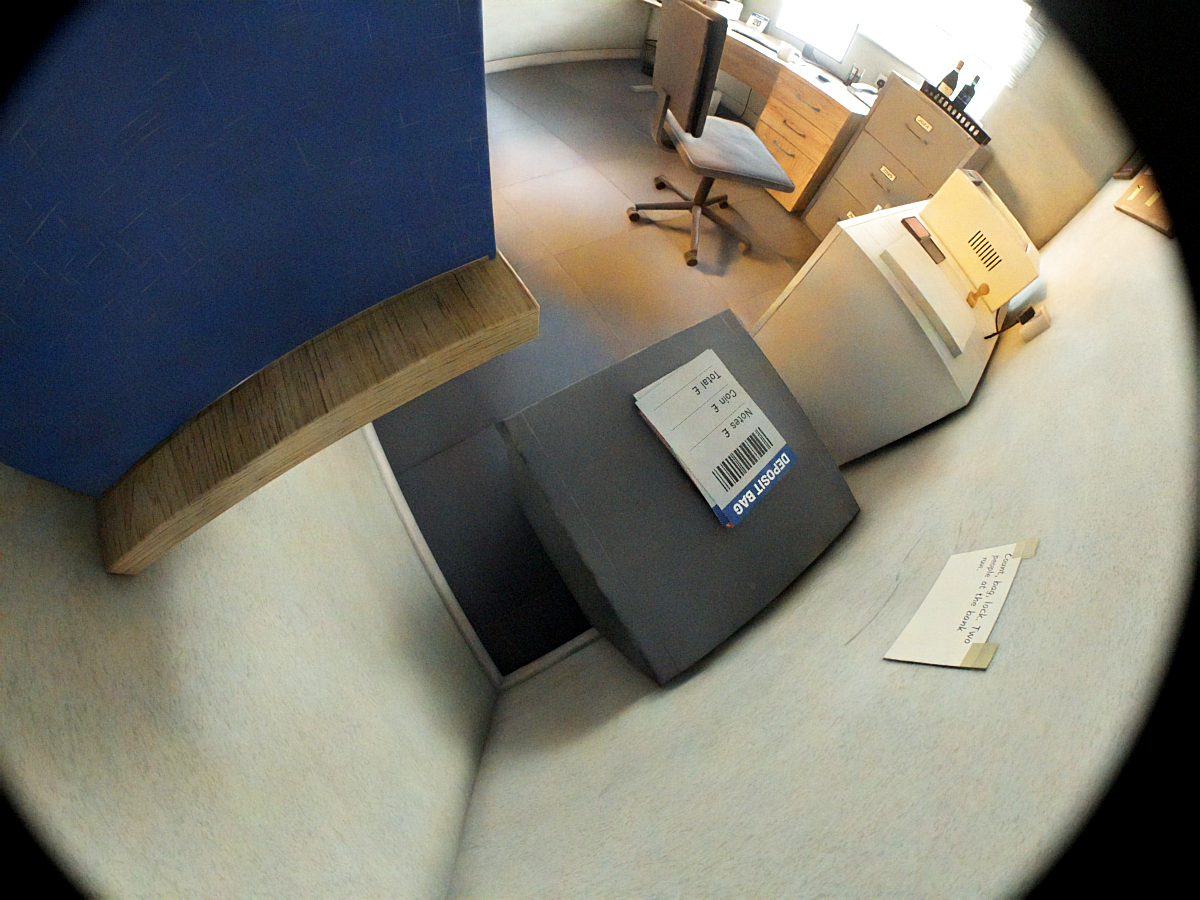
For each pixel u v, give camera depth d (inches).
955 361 20.29
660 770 11.49
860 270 23.74
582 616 41.05
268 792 5.64
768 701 11.88
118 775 2.15
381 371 6.51
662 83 37.30
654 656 18.07
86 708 2.41
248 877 2.93
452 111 4.04
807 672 11.90
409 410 47.04
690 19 24.21
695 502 20.66
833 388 32.51
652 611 18.80
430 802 11.90
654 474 21.00
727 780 8.92
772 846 5.23
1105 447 4.32
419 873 7.56
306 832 5.58
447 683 24.16
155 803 2.50
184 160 2.38
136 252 2.75
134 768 2.64
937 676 6.43
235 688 7.26
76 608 3.41
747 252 58.21
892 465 25.07
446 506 43.85
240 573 10.58
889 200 44.28
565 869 7.72
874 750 6.04
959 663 5.99
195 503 5.57
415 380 6.98
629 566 19.46
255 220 3.80
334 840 6.15
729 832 6.58
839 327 28.64
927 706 5.84
